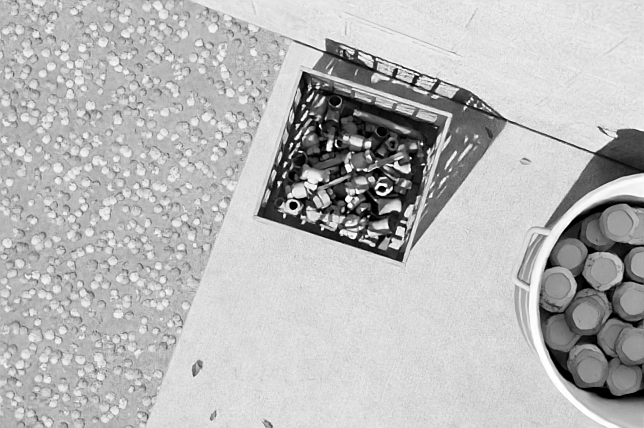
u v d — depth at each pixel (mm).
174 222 3587
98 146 3592
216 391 3563
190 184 3590
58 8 3602
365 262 3572
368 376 3564
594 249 3256
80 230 3586
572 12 2196
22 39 3600
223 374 3564
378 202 3503
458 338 3567
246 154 3592
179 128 3594
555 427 3561
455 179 3578
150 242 3586
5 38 3600
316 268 3572
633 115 2873
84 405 3574
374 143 3509
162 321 3580
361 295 3570
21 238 3586
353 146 3464
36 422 3572
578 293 3241
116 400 3574
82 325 3579
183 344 3566
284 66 3586
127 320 3580
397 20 2812
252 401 3562
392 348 3566
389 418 3561
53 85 3597
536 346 2924
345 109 3538
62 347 3578
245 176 3578
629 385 3227
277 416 3561
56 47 3600
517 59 2745
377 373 3564
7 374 3576
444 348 3566
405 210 3576
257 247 3573
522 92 3099
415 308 3569
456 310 3569
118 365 3577
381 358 3565
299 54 3587
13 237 3586
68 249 3585
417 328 3568
